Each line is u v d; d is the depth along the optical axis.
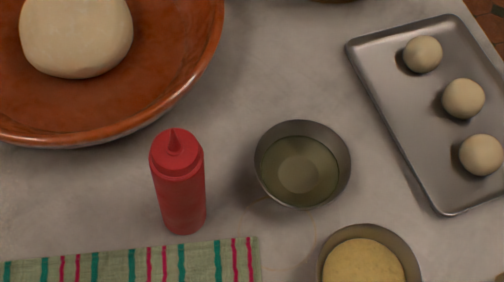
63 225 0.631
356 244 0.620
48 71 0.677
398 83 0.762
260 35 0.786
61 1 0.672
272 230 0.647
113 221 0.638
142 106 0.698
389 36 0.798
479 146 0.675
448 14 0.813
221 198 0.662
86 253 0.616
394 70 0.772
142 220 0.641
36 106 0.686
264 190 0.671
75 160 0.671
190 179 0.505
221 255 0.627
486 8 2.037
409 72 0.773
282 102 0.734
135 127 0.613
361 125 0.727
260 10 0.809
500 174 0.705
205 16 0.727
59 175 0.660
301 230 0.650
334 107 0.737
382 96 0.749
